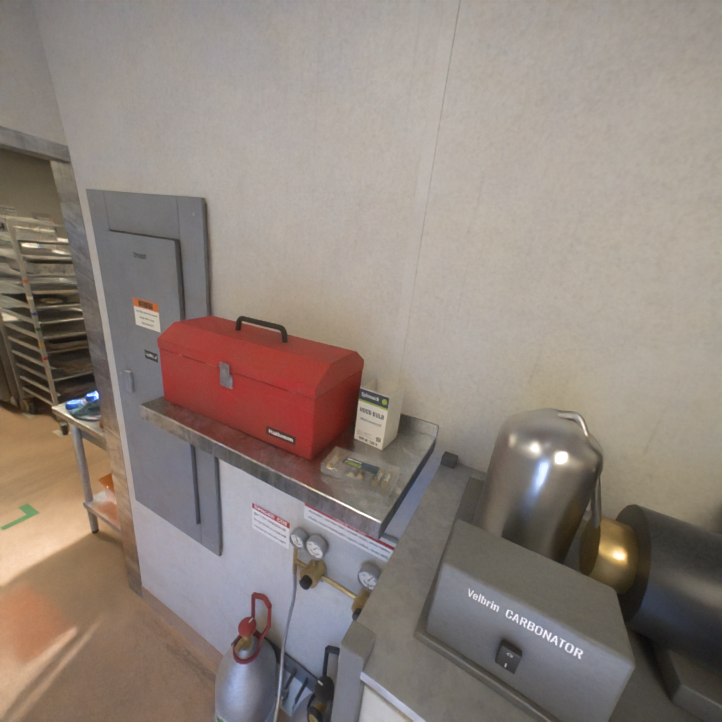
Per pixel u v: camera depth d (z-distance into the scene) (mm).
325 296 799
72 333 3004
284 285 848
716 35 440
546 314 592
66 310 3212
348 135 676
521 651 329
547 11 500
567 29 495
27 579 1905
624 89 482
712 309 495
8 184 6141
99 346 1370
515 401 654
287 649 1281
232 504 1210
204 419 722
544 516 414
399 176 650
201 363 689
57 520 2259
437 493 634
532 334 610
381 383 723
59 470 2687
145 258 1020
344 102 664
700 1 441
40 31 1028
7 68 993
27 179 6315
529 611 319
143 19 844
